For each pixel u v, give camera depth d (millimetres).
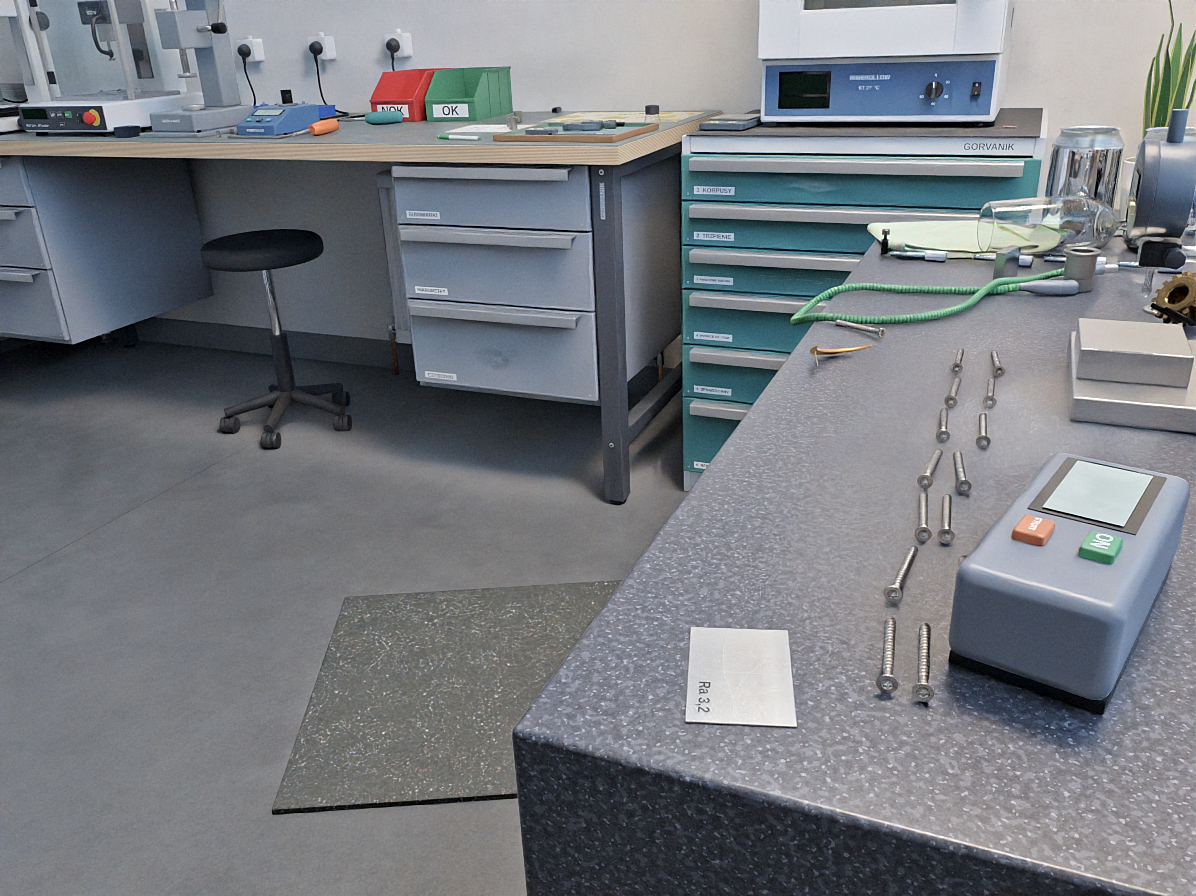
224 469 2673
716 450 2339
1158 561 375
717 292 2187
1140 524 382
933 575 441
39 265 2852
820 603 424
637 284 2431
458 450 2728
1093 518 386
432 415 2982
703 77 2626
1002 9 1851
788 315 2142
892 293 877
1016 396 636
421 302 2366
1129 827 302
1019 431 584
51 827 1478
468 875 1363
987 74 1938
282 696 1748
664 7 2596
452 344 2383
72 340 2950
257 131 2423
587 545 2206
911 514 494
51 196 2829
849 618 412
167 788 1545
